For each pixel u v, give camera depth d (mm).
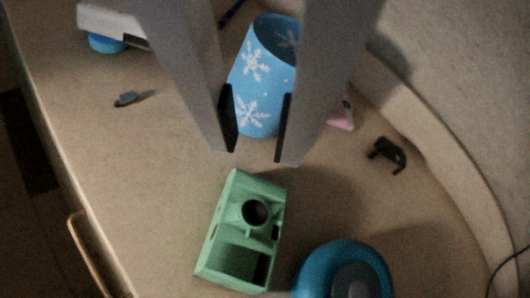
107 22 364
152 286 226
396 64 380
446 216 287
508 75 207
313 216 286
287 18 323
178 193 291
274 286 233
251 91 308
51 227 1038
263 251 223
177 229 265
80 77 377
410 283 225
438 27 301
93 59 402
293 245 262
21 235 995
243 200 254
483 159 261
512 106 205
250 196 257
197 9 51
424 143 348
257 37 289
